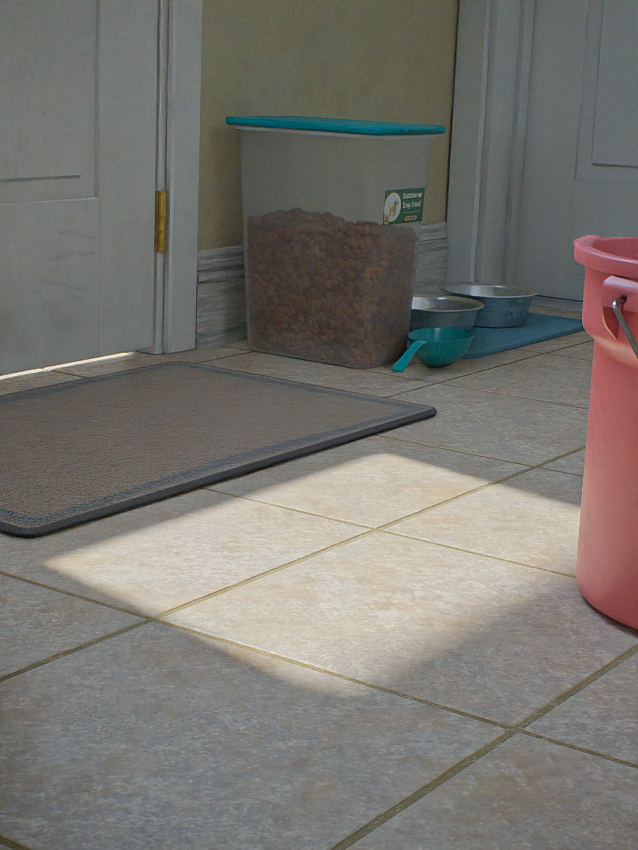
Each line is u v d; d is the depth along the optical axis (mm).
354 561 1426
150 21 2234
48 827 917
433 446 1870
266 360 2350
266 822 934
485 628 1270
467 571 1411
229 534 1491
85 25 2142
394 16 2735
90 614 1265
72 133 2147
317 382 2206
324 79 2596
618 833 938
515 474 1757
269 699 1113
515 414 2055
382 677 1161
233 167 2437
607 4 2874
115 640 1212
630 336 1176
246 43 2413
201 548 1446
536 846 918
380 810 955
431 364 2327
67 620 1250
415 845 914
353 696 1124
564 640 1251
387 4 2711
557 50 2943
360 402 2044
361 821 940
